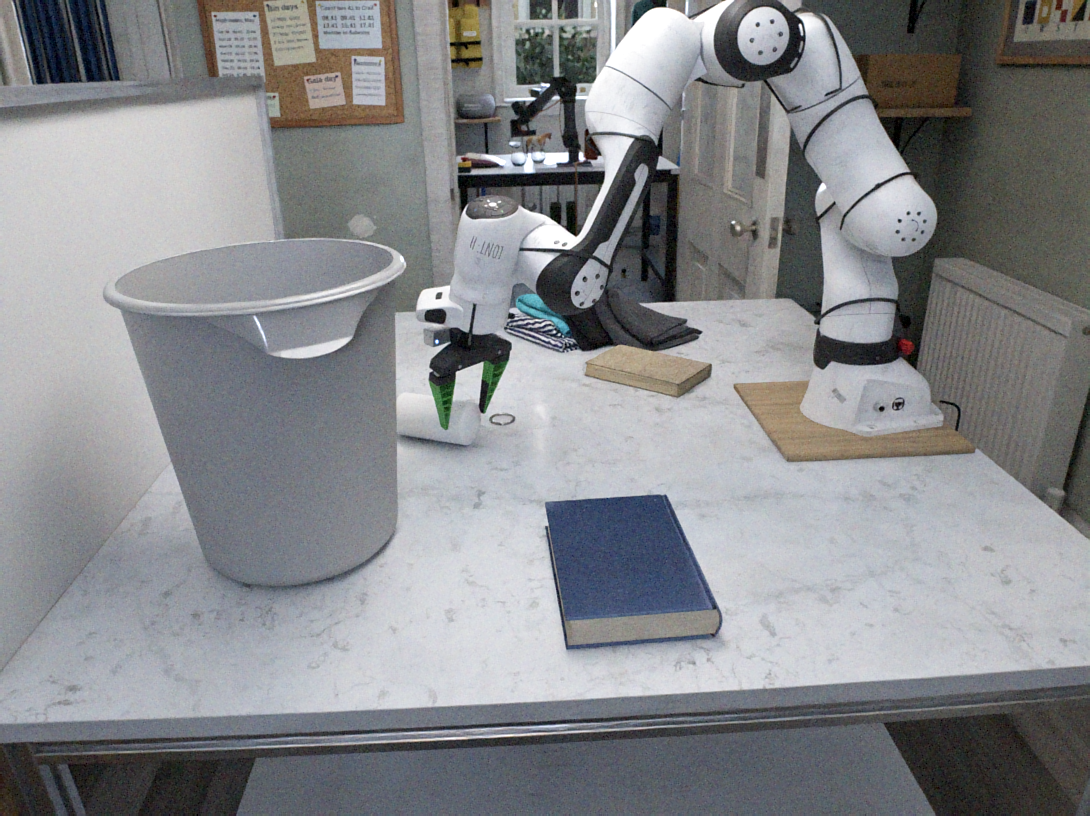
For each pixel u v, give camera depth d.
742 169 2.166
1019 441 2.182
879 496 1.076
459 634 0.836
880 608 0.856
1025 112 2.279
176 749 0.764
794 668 0.775
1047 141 2.192
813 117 1.083
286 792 1.330
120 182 1.096
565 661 0.794
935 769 1.611
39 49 4.843
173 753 0.764
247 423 0.803
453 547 0.989
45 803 0.785
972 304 2.379
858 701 0.765
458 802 1.306
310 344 0.761
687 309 1.912
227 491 0.845
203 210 1.402
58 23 4.790
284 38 2.491
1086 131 2.038
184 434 0.826
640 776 1.346
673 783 1.330
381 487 0.937
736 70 1.002
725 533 1.002
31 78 4.934
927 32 2.591
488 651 0.811
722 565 0.939
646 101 1.033
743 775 1.341
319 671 0.788
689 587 0.836
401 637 0.834
